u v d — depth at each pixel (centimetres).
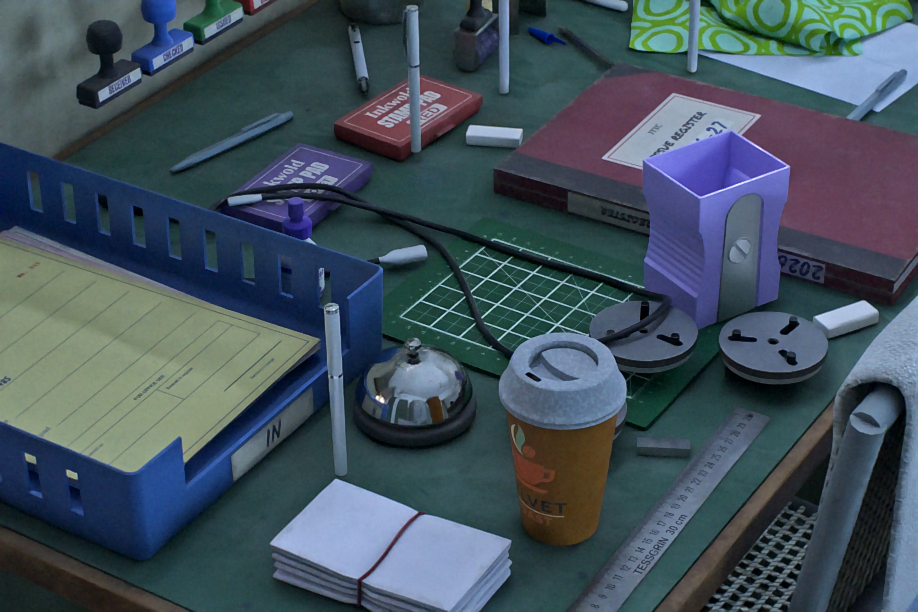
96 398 143.0
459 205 167.2
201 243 154.7
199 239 154.6
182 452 130.6
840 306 154.3
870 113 179.2
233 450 135.8
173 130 178.3
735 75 185.4
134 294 153.8
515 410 126.2
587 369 127.2
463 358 148.8
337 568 126.6
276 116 177.9
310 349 147.6
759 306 153.8
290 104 182.0
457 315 153.4
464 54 185.7
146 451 137.9
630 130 172.6
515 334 151.2
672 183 147.4
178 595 128.6
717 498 135.8
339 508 131.2
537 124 178.3
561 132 172.5
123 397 143.0
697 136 171.6
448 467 138.9
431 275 157.9
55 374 145.4
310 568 127.7
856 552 143.3
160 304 152.6
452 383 140.6
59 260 157.9
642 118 174.3
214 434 139.4
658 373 146.9
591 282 156.8
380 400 140.0
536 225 164.5
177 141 176.7
